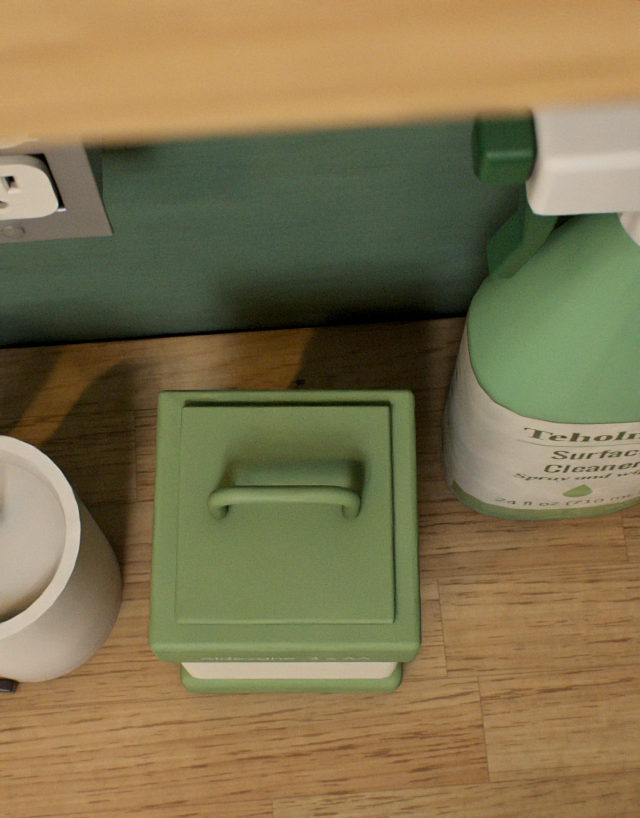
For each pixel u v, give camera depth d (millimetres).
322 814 509
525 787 512
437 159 452
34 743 519
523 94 84
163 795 512
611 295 361
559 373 396
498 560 542
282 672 484
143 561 543
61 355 574
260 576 415
